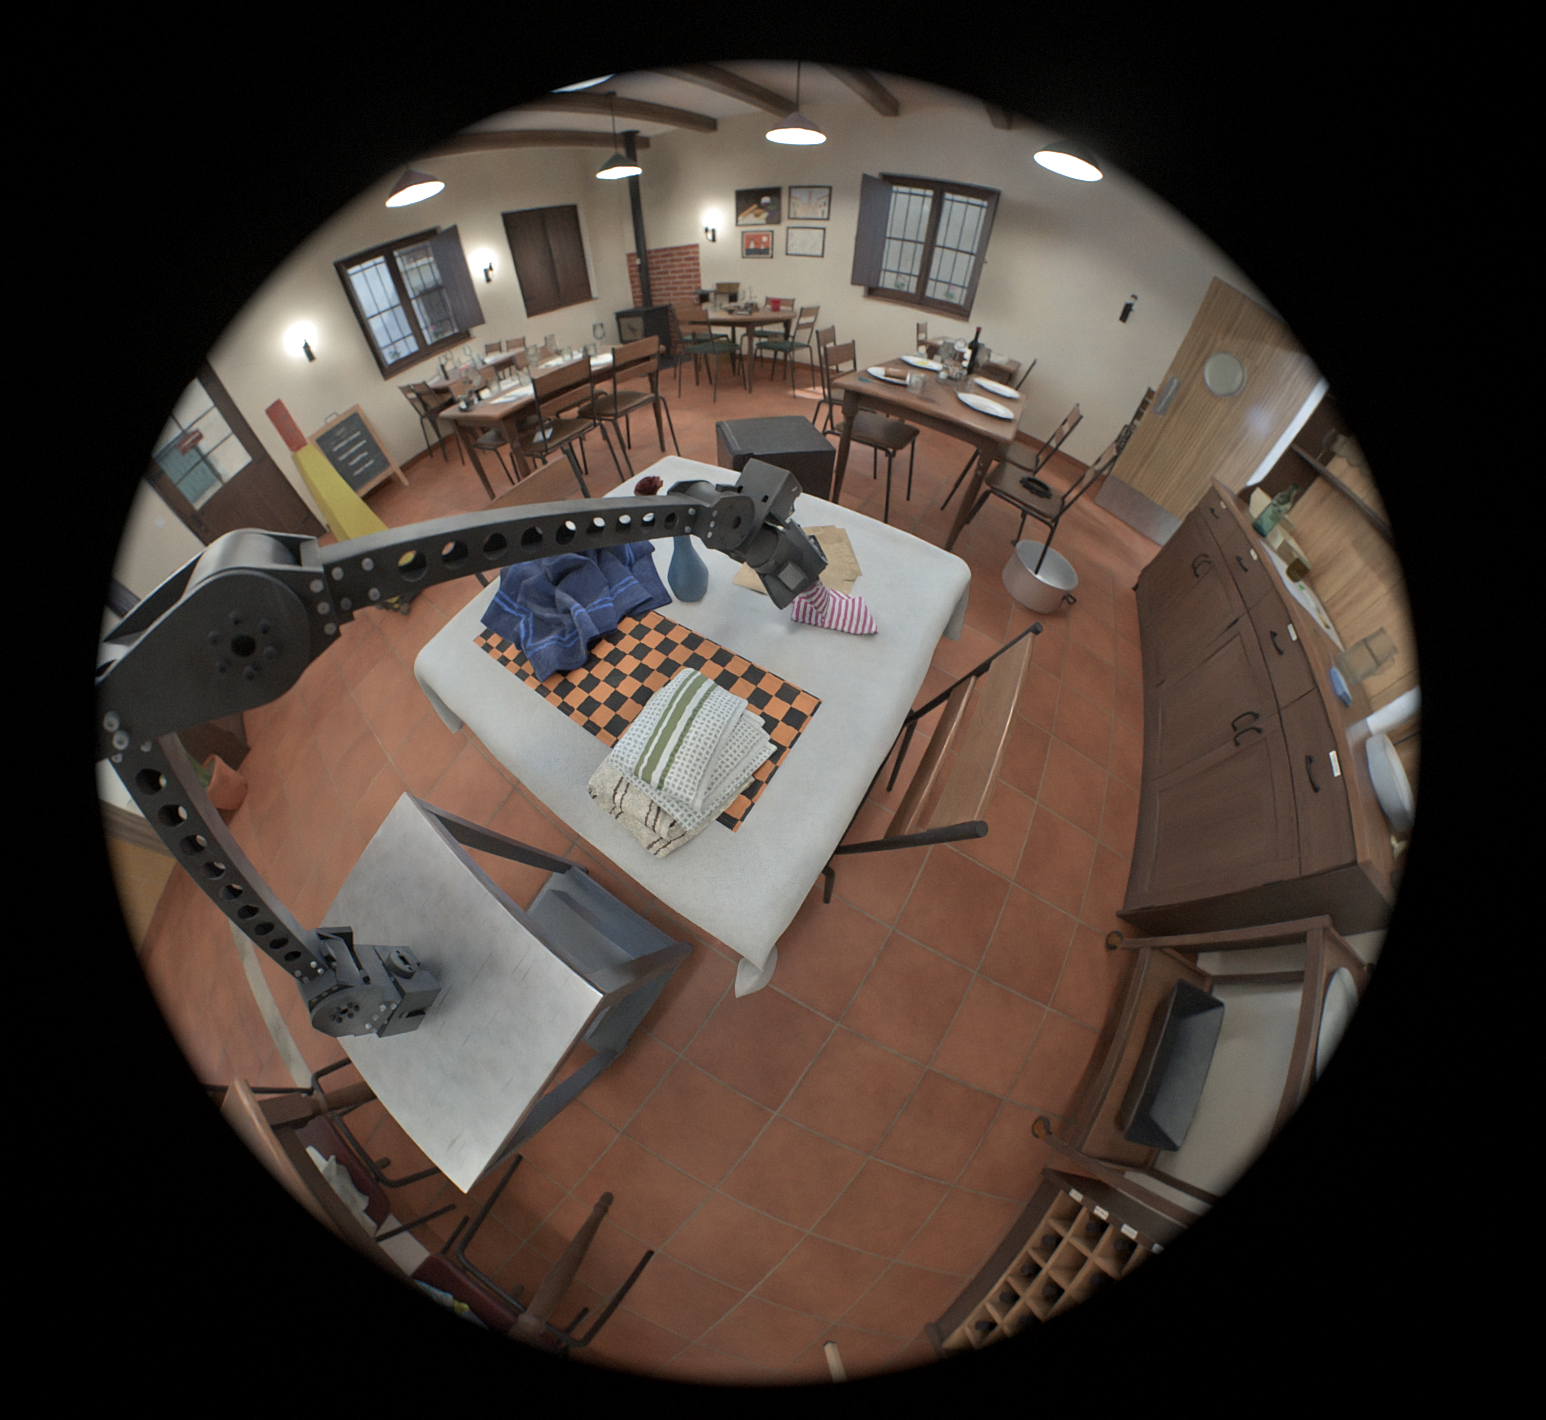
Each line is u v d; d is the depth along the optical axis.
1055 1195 0.515
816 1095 0.830
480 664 0.582
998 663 0.553
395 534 0.155
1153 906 0.848
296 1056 0.639
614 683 0.562
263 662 0.098
